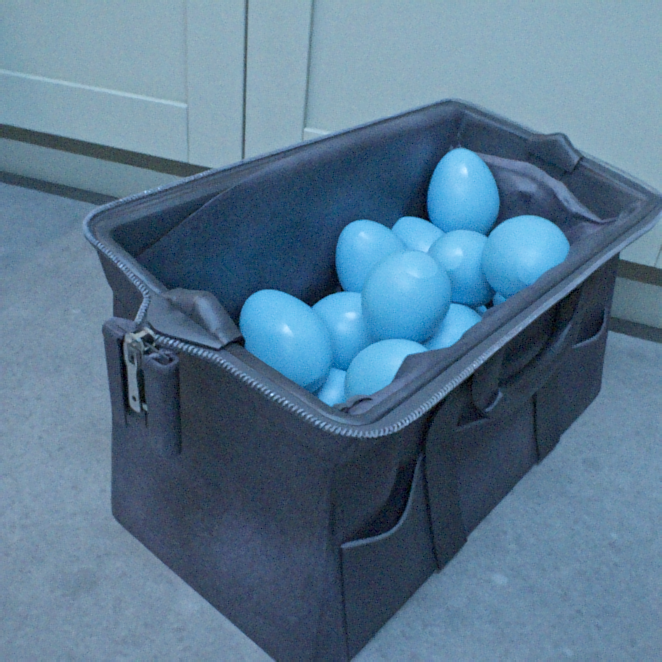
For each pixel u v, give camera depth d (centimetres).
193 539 42.3
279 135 70.1
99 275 73.2
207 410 37.6
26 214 83.2
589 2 56.0
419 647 41.9
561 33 57.8
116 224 38.7
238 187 44.5
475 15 59.3
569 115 60.8
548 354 46.9
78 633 40.8
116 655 39.9
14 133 88.8
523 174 59.9
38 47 75.0
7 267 73.1
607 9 55.8
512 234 47.4
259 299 49.2
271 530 38.3
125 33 70.9
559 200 58.3
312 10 63.4
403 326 47.0
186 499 41.8
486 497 49.0
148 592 43.4
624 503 52.8
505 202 61.2
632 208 53.7
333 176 51.3
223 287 48.0
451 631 42.9
